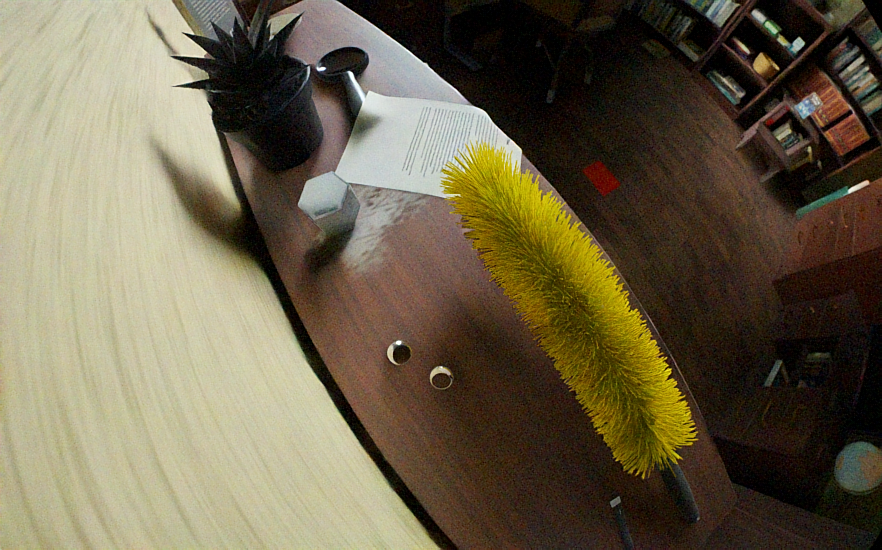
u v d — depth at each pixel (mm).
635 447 179
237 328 174
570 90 1348
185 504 64
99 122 98
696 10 1091
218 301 168
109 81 112
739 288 1055
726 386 940
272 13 666
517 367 244
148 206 132
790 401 594
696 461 210
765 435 603
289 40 372
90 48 90
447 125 308
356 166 295
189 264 154
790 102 834
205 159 258
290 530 100
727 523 563
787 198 1208
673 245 1115
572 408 234
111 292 82
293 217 283
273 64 184
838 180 873
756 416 706
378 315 257
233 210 277
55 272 56
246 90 190
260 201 289
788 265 967
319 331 254
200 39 154
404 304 260
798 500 408
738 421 774
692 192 1190
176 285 132
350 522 143
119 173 111
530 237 193
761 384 855
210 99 377
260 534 84
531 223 179
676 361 986
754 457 628
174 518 57
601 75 1398
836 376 456
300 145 272
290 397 187
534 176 290
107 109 108
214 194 245
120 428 59
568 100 1325
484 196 190
